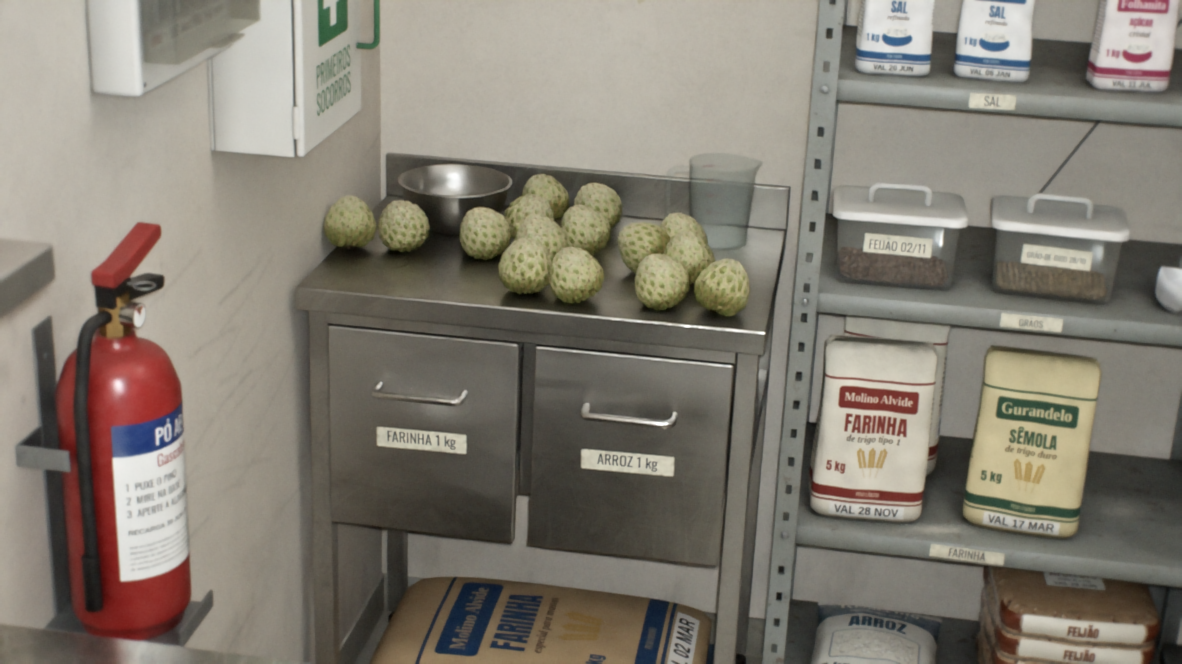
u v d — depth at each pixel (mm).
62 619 2013
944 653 3217
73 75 1934
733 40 3045
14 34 1791
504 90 3145
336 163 2955
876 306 2693
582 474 2793
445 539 3492
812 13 3006
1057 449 2785
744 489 2775
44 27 1855
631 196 3153
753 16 3024
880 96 2578
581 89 3121
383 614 3555
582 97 3126
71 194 1958
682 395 2716
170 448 1917
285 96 2322
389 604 3503
